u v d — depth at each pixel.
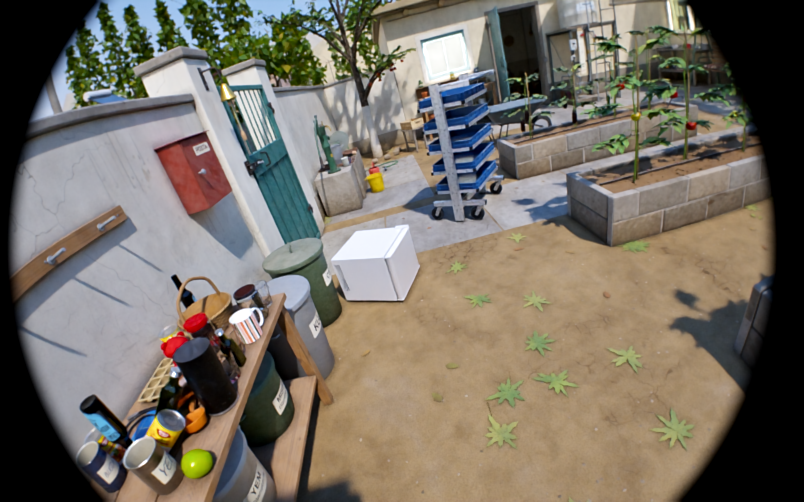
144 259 1.239
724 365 1.179
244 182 2.176
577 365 1.447
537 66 9.822
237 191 2.093
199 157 1.565
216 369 0.845
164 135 1.527
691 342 1.341
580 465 1.079
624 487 0.962
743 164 1.882
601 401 1.263
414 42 6.396
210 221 1.768
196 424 0.809
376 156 6.559
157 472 0.654
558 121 5.491
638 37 6.388
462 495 1.111
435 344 1.811
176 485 0.689
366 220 3.752
